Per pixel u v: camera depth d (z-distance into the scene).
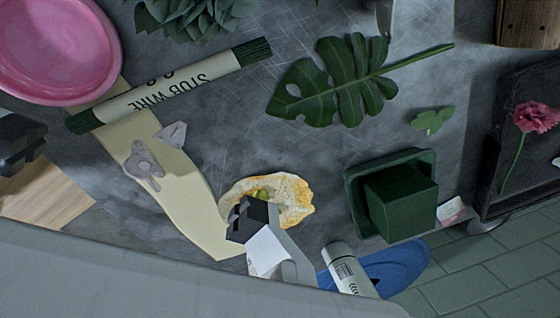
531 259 1.318
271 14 0.241
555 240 1.361
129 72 0.247
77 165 0.293
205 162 0.325
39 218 0.438
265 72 0.274
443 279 1.377
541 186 0.504
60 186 0.410
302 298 0.066
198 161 0.322
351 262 0.430
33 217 0.434
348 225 0.458
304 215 0.403
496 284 1.269
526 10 0.247
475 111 0.361
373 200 0.360
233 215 0.108
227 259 0.449
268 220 0.099
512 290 1.222
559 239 1.359
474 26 0.285
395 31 0.273
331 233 0.462
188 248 0.414
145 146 0.291
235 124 0.303
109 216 1.408
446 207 0.480
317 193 0.395
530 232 1.449
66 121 0.244
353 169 0.363
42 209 0.429
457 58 0.306
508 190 0.494
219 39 0.246
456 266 1.417
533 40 0.254
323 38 0.257
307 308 0.063
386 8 0.162
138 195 0.335
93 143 0.281
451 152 0.401
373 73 0.288
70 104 0.226
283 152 0.339
